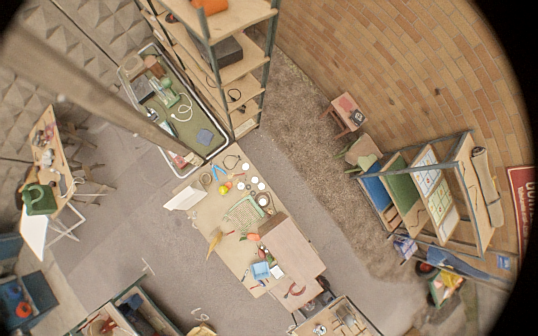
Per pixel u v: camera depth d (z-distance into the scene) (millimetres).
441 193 1103
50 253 1974
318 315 1256
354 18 1035
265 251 1256
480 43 383
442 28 536
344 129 1992
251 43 873
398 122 1384
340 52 1443
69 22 911
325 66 1766
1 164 1181
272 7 540
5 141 1100
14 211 1799
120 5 1150
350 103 1696
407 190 1514
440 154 1103
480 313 1631
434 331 1686
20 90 946
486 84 478
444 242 1081
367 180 1914
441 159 1114
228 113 1191
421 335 1815
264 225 1225
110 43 1469
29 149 1507
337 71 1669
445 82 746
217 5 504
